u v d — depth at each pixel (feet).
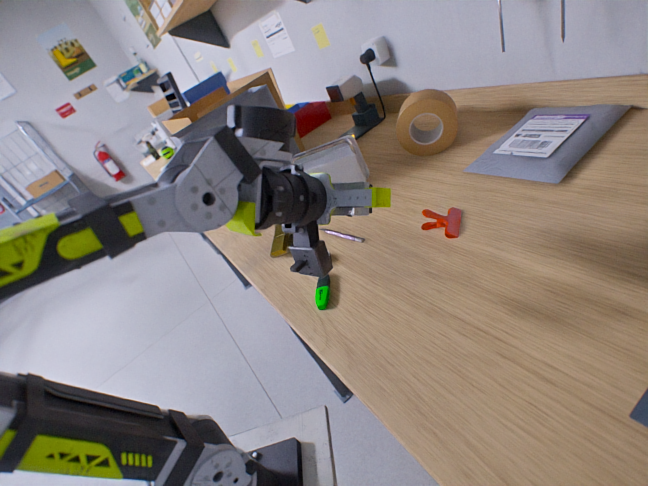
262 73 3.631
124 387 6.983
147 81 12.116
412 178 2.546
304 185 1.229
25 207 12.743
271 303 2.135
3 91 13.331
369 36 3.469
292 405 4.981
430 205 2.195
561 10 1.925
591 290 1.320
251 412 5.192
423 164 2.635
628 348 1.116
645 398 0.982
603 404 1.032
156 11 5.262
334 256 2.219
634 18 1.857
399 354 1.473
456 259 1.748
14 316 13.480
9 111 13.620
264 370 5.727
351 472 3.953
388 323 1.625
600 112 2.046
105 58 14.700
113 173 15.647
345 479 3.923
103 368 7.856
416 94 2.573
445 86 3.133
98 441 0.884
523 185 1.957
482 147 2.458
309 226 1.332
